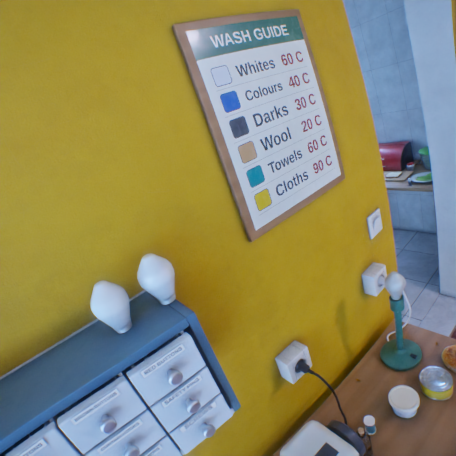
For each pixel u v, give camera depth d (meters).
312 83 0.755
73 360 0.433
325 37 0.790
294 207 0.757
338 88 0.835
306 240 0.812
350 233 0.923
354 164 0.903
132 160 0.543
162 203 0.584
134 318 0.494
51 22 0.439
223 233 0.666
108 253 0.536
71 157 0.486
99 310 0.430
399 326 0.863
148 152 0.558
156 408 0.414
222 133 0.624
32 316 0.472
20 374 0.438
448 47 1.342
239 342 0.722
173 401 0.429
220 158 0.636
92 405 0.360
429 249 2.507
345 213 0.898
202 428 0.464
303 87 0.738
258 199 0.691
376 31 2.262
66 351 0.462
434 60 1.416
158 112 0.560
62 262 0.494
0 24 0.403
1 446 0.323
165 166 0.579
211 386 0.464
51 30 0.441
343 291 0.936
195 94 0.596
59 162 0.476
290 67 0.709
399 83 2.330
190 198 0.615
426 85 1.504
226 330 0.697
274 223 0.725
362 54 2.455
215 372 0.489
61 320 0.499
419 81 1.523
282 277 0.777
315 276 0.849
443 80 1.427
